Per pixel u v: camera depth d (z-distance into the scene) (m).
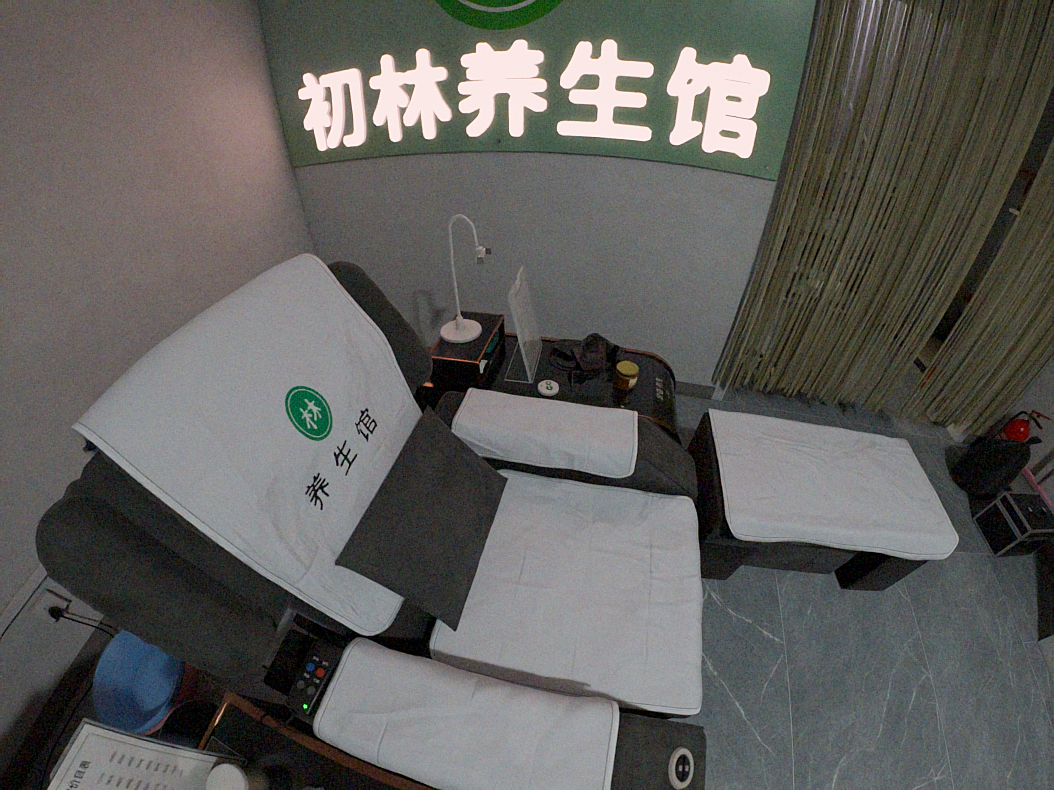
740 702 0.842
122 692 0.701
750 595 1.087
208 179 1.087
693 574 0.788
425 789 0.435
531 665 0.653
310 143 1.373
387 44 1.062
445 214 1.517
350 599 0.612
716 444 1.064
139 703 0.717
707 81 0.950
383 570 0.622
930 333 1.215
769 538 0.859
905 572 0.896
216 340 0.475
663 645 0.670
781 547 1.018
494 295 1.740
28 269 0.589
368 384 0.730
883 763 0.625
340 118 1.270
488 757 0.444
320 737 0.464
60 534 0.281
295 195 1.541
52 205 0.607
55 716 0.600
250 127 1.183
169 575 0.369
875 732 0.695
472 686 0.530
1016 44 0.475
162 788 0.293
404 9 0.968
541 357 1.294
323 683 0.505
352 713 0.480
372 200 1.532
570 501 0.943
